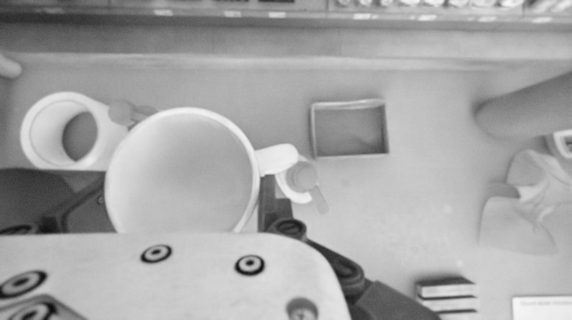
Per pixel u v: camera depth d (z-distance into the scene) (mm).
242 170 162
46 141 355
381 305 72
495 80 437
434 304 378
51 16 1192
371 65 421
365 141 411
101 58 377
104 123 341
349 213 403
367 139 411
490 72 438
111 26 1269
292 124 408
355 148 409
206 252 56
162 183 150
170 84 400
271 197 107
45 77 388
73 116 384
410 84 426
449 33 1388
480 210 417
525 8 1229
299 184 244
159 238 60
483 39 1399
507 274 412
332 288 51
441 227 411
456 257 409
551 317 409
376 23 1308
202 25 1290
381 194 408
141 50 1270
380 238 403
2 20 1213
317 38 1336
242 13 1148
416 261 404
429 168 417
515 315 405
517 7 1226
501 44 1404
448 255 408
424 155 418
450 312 383
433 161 419
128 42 1269
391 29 1367
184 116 125
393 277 399
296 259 56
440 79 431
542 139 435
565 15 1240
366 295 75
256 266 52
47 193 185
